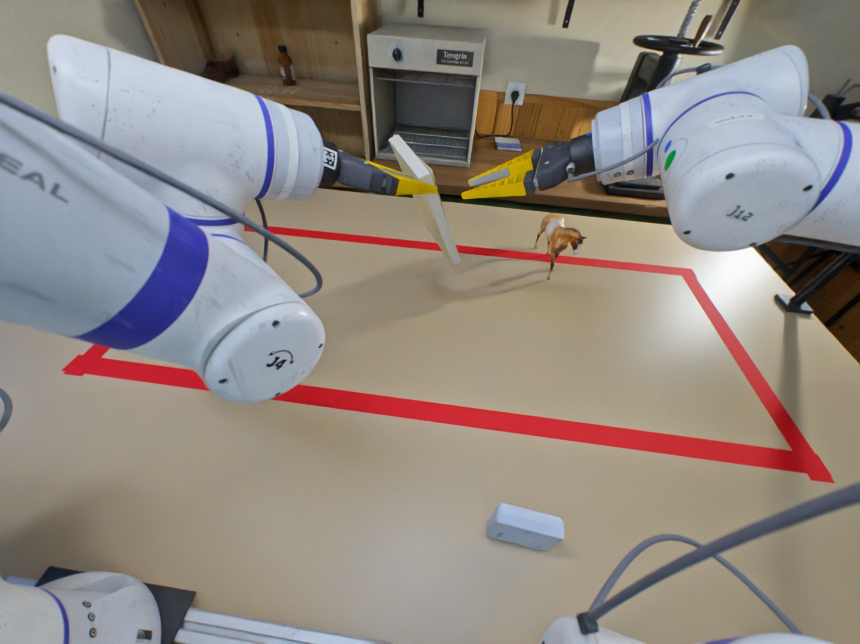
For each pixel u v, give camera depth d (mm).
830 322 1652
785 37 1257
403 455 565
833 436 626
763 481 563
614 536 498
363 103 1293
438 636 415
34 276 152
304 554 466
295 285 843
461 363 701
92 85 232
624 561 250
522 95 1489
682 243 1060
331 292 832
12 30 896
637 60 1264
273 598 433
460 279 889
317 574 451
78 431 568
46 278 155
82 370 649
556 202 1219
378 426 598
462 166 1327
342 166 399
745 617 441
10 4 886
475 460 565
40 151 148
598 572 467
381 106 1297
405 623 422
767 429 629
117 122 244
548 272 927
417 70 1121
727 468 575
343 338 733
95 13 1079
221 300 227
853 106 1149
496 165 1360
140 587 393
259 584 441
